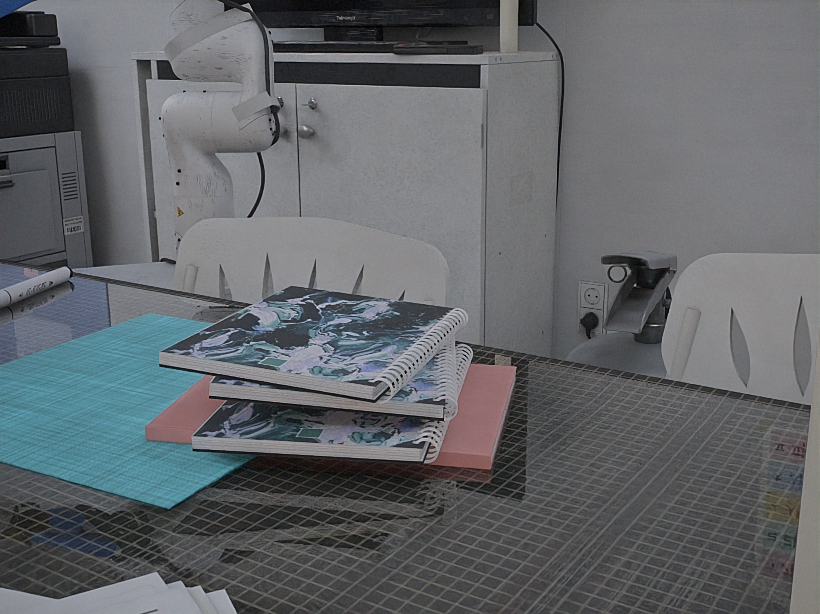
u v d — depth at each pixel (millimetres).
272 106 1531
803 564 342
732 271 989
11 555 531
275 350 650
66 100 2995
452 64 1993
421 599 488
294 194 2257
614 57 2176
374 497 594
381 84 2094
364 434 617
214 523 564
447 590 495
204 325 921
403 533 552
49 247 2979
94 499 594
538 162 2192
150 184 2553
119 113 3050
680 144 2141
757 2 1994
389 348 671
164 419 670
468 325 2084
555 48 2245
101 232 3219
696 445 665
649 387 765
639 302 1136
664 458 645
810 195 2022
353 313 752
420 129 2039
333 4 2290
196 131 1530
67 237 3044
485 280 2060
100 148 3132
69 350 852
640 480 614
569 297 2367
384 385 617
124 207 3134
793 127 2010
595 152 2250
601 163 2248
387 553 531
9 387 764
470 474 624
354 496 596
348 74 2133
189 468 620
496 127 2008
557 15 2225
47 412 713
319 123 2174
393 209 2120
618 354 1177
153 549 537
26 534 554
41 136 2917
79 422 694
